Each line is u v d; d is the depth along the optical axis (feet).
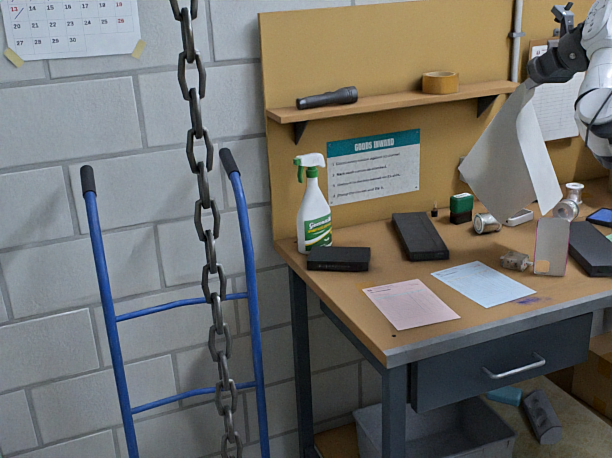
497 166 5.508
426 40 6.192
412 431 6.931
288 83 5.828
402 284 5.337
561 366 5.307
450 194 6.870
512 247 5.905
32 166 5.396
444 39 6.259
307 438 6.997
